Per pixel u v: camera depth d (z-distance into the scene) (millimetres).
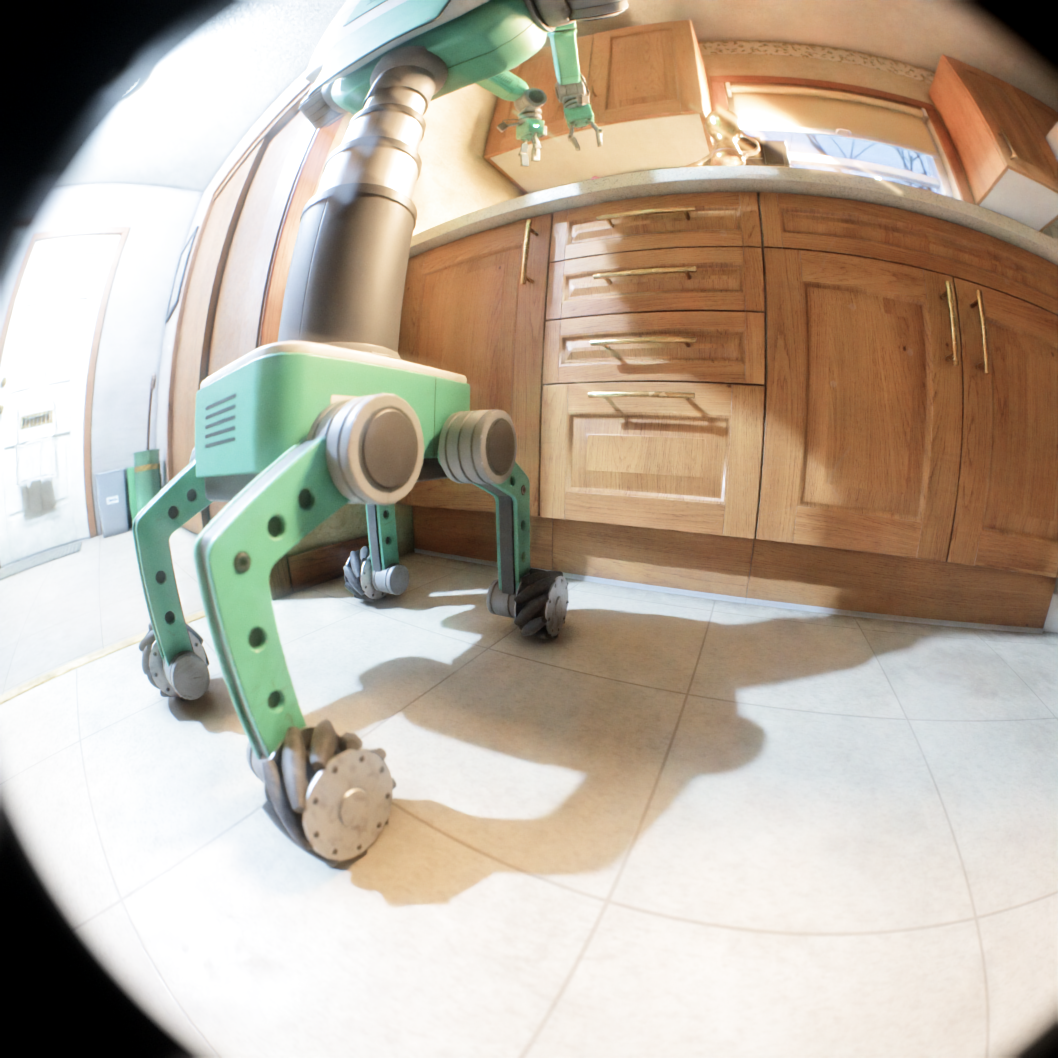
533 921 193
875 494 627
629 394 702
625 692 497
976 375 495
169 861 111
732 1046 90
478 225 739
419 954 148
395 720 398
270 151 706
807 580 761
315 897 163
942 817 233
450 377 459
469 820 280
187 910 83
